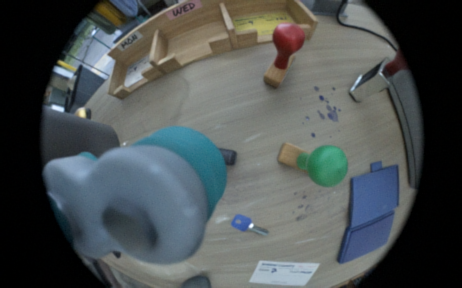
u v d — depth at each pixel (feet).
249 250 0.416
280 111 0.444
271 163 0.436
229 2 0.405
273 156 0.437
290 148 0.373
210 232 0.452
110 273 4.524
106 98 0.671
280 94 0.449
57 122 0.211
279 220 0.410
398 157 0.306
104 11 1.279
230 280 0.410
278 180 0.426
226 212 0.449
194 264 0.450
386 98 0.341
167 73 0.555
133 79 0.582
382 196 0.295
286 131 0.435
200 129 0.493
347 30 0.396
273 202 0.422
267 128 0.448
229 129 0.472
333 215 0.367
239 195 0.446
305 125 0.424
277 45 0.278
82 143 0.320
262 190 0.433
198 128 0.495
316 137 0.412
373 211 0.295
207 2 0.387
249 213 0.433
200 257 0.448
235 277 0.408
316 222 0.380
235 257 0.422
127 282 4.100
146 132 0.546
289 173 0.421
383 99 0.346
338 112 0.400
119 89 0.512
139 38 0.465
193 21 0.486
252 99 0.466
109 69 5.451
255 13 0.482
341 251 0.314
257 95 0.464
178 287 0.448
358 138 0.373
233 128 0.470
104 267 4.717
